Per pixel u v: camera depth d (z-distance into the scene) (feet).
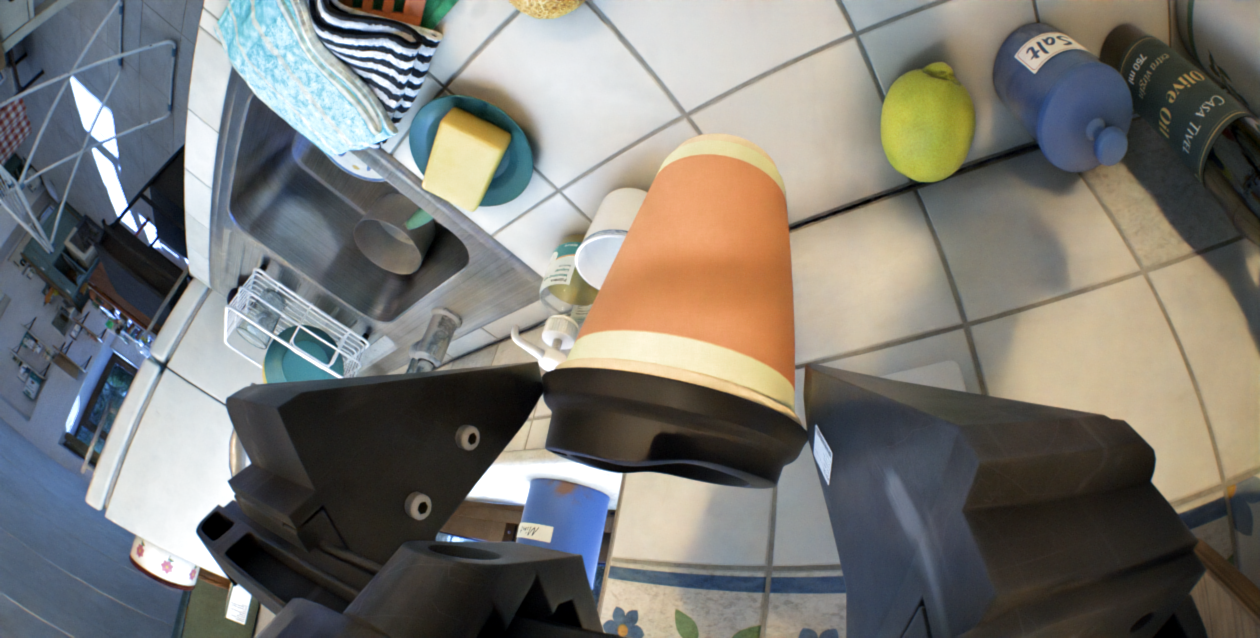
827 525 0.820
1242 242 0.286
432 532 0.296
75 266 6.983
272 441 0.206
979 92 0.790
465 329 2.264
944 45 0.731
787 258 0.431
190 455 2.255
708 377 0.317
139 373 2.027
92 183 5.696
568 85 1.072
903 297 0.966
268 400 0.199
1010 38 0.623
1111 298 0.562
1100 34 0.486
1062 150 0.593
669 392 0.309
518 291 1.905
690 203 0.416
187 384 2.359
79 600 2.237
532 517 1.593
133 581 4.099
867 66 0.854
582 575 0.165
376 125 1.106
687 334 0.342
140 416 1.991
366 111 1.066
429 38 0.915
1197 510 0.271
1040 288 0.707
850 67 0.869
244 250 2.012
